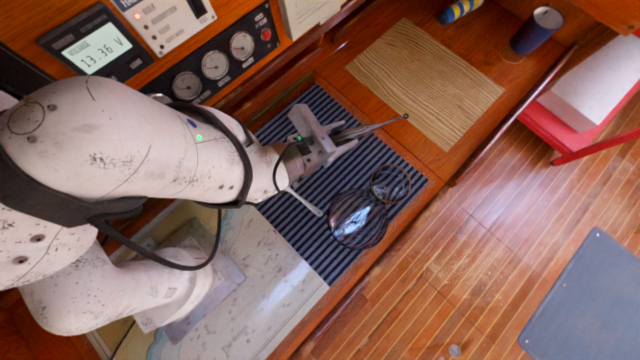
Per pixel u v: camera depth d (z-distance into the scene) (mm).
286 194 603
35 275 162
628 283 1336
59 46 265
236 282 536
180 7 322
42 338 518
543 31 647
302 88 691
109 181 149
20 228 139
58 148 129
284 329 525
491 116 670
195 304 519
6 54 246
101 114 137
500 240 1399
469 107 676
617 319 1287
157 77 362
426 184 612
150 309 453
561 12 693
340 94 686
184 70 383
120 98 147
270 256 566
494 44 737
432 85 695
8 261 143
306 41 520
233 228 583
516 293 1323
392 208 595
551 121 1442
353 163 627
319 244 571
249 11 399
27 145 127
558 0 681
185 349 513
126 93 152
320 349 530
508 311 1298
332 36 716
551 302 1308
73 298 274
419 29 750
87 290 284
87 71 295
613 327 1277
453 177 599
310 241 572
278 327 526
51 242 156
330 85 695
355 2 549
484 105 678
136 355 510
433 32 749
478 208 1449
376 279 1338
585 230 1417
